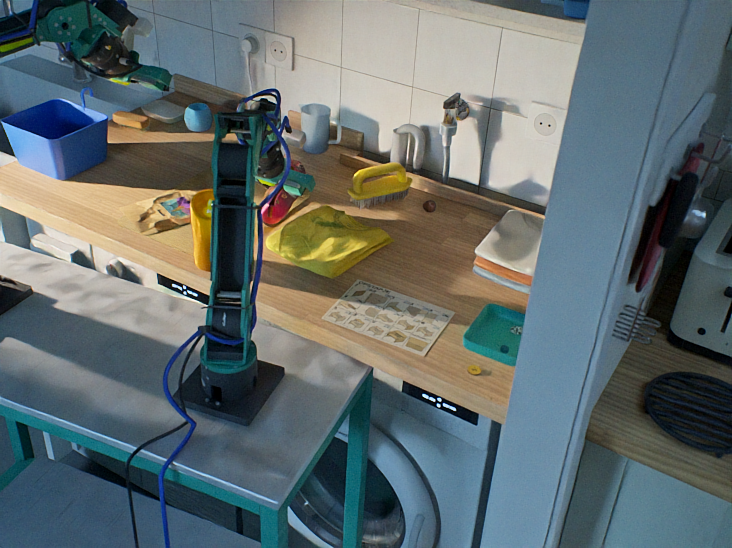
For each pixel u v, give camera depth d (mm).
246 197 1343
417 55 1924
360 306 1585
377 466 1689
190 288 1800
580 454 1448
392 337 1512
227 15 2164
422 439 1641
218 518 2206
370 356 1490
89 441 1375
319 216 1807
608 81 981
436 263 1720
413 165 2021
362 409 1563
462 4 1544
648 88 962
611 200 1048
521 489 1370
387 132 2068
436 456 1642
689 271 1460
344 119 2119
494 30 1799
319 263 1656
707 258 1429
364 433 1602
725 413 1397
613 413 1381
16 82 2556
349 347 1508
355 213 1872
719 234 1495
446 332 1533
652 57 944
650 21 928
